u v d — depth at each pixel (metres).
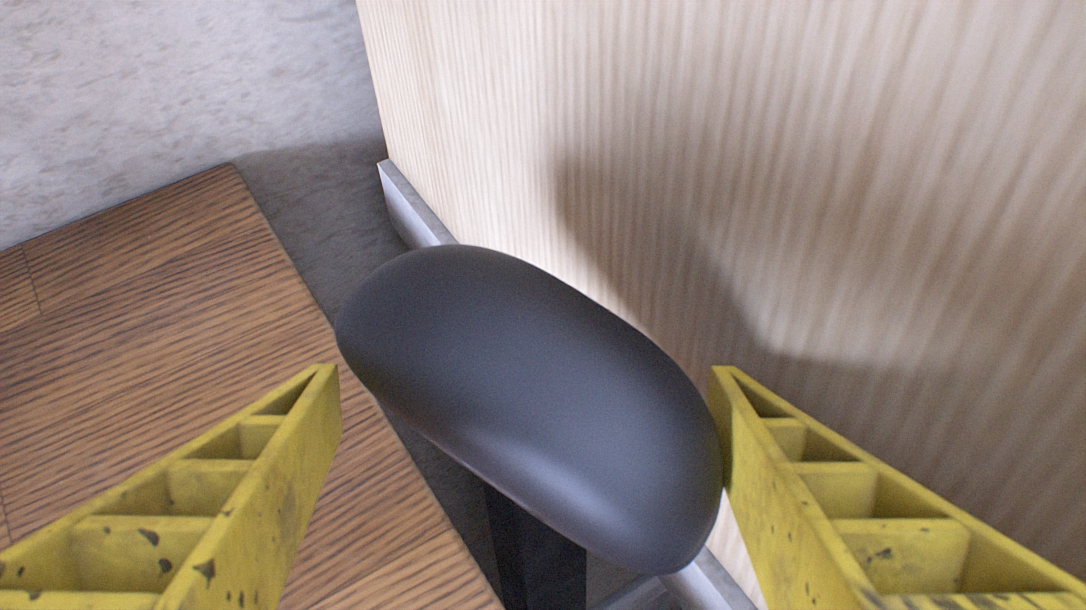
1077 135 0.073
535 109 0.168
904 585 0.090
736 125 0.115
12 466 0.211
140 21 0.247
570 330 0.118
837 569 0.081
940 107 0.085
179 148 0.280
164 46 0.256
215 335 0.237
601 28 0.134
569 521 0.115
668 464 0.113
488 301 0.119
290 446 0.109
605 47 0.135
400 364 0.119
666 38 0.120
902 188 0.094
